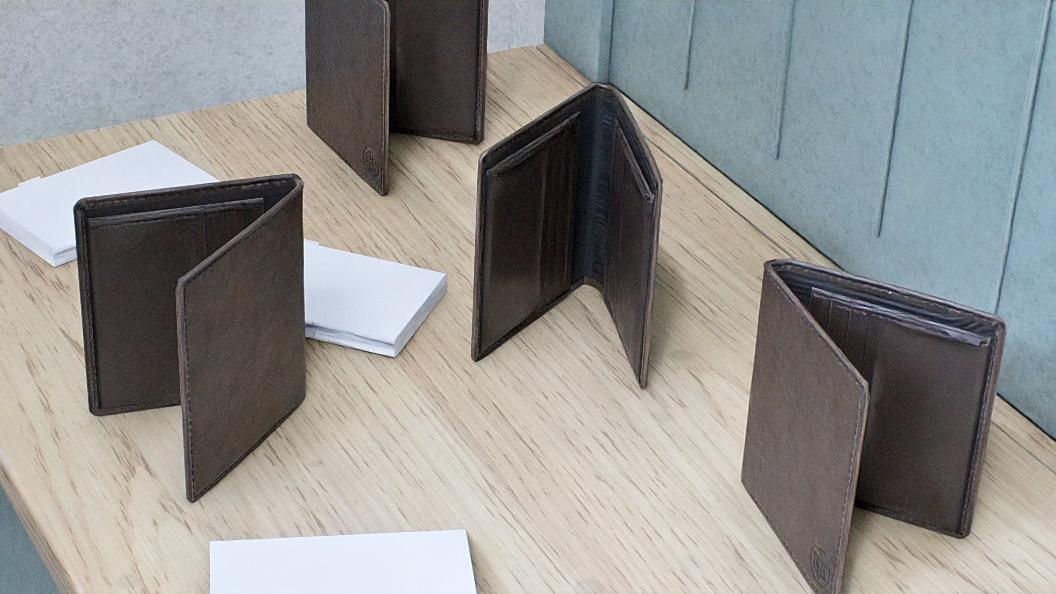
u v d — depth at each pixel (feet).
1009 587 2.773
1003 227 3.045
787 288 2.712
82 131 4.027
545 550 2.799
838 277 2.756
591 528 2.841
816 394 2.664
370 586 2.670
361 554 2.722
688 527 2.851
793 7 3.391
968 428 2.760
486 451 2.977
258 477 2.907
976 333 2.703
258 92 4.167
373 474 2.922
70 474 2.896
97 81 3.992
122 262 2.890
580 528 2.841
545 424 3.037
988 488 2.951
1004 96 2.994
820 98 3.386
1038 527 2.882
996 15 2.972
